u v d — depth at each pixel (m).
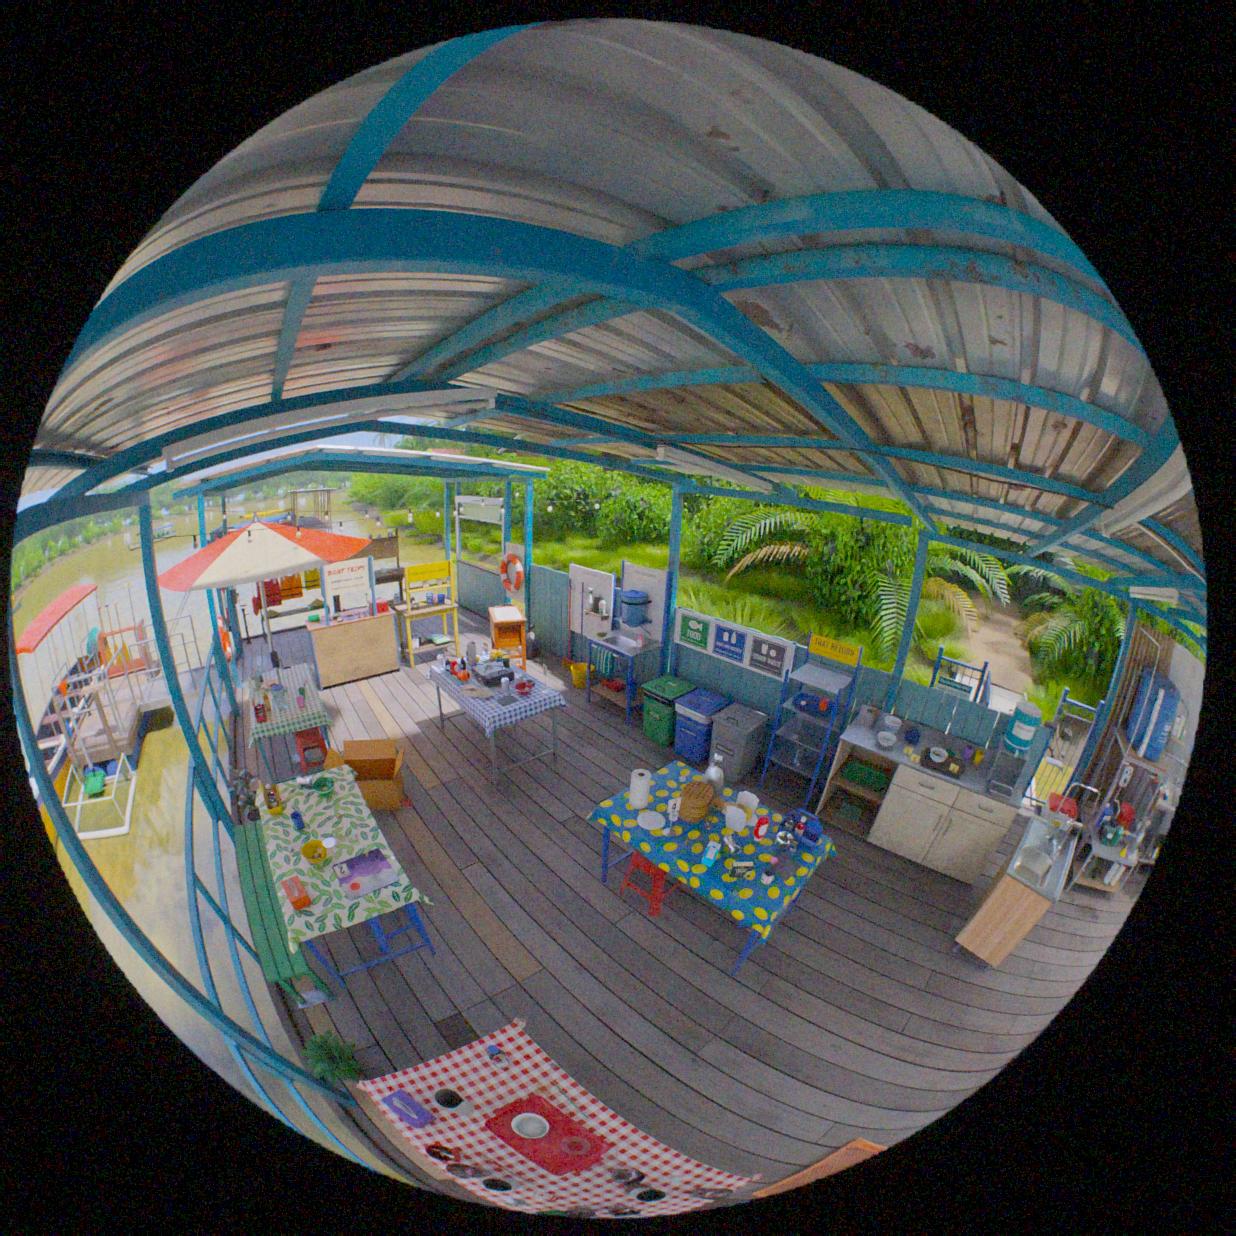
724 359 1.198
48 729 2.101
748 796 2.361
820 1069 1.206
